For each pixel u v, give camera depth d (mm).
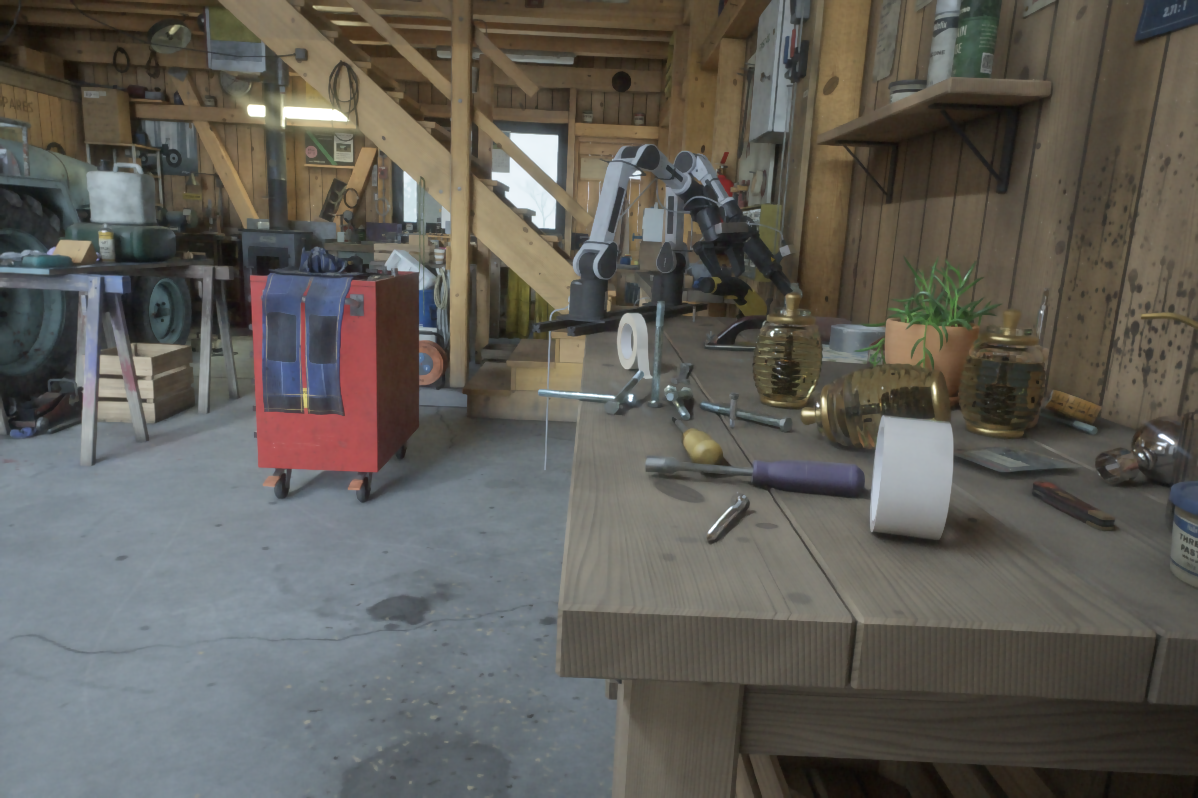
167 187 8385
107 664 1954
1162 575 584
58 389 4414
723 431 953
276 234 7705
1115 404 1124
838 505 703
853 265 2273
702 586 527
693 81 4964
